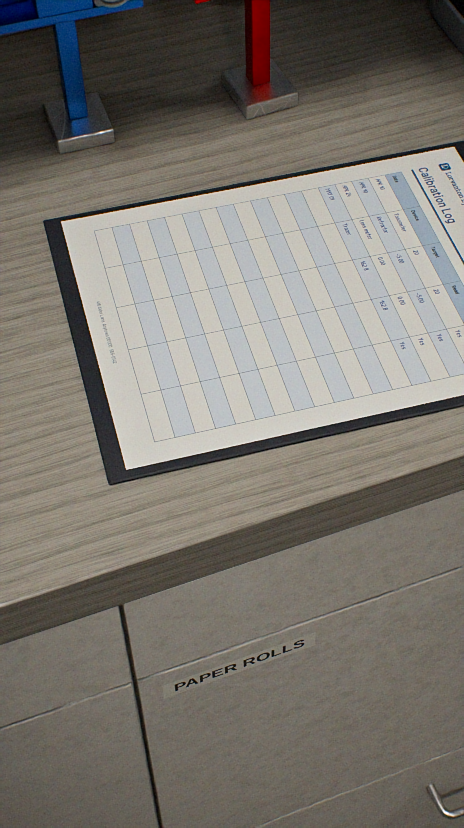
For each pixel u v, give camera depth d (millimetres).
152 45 965
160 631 767
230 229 823
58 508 685
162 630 767
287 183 851
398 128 892
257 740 935
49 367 752
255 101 897
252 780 987
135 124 902
